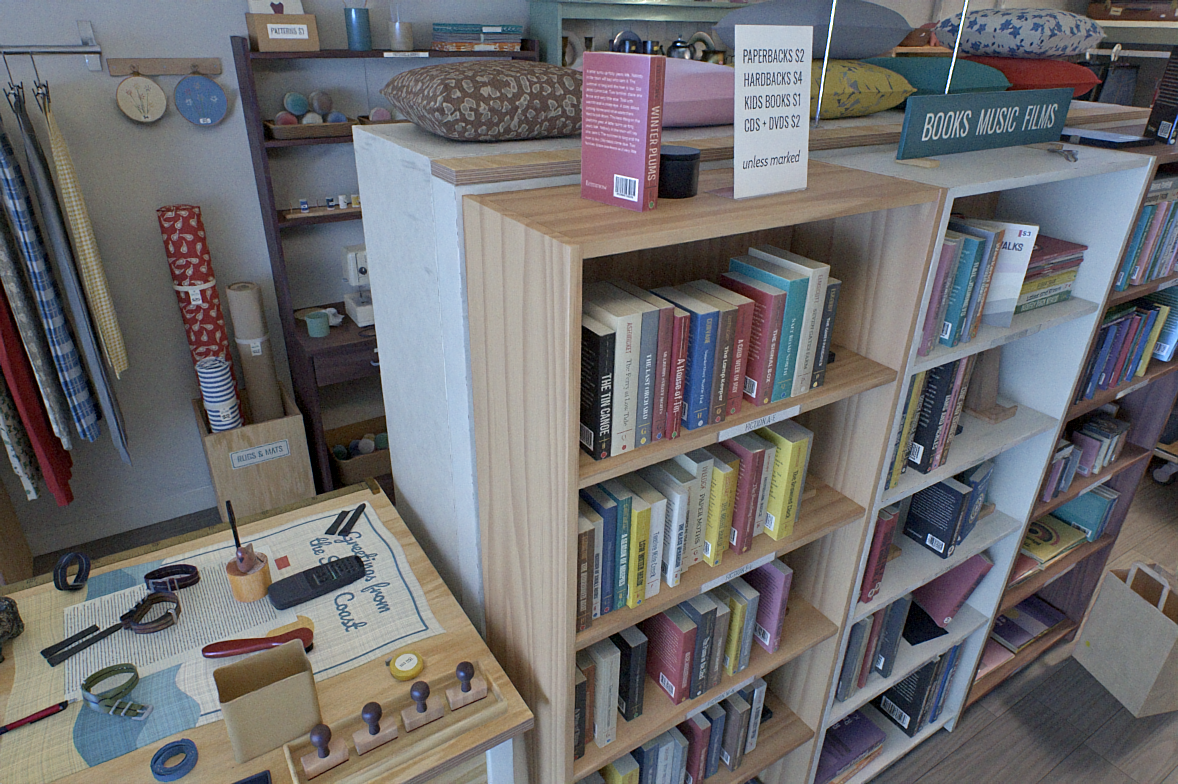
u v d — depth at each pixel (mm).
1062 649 2457
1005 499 1848
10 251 2149
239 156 2609
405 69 2795
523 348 938
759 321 1067
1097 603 2322
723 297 1030
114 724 1081
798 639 1462
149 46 2351
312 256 2880
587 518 1026
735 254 1308
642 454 985
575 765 1206
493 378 1045
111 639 1224
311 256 2877
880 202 1040
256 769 1023
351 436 3176
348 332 2721
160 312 2667
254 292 2667
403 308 1321
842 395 1177
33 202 2347
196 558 1409
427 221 1121
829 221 1289
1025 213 1652
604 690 1177
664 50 3180
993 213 1705
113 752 1040
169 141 2480
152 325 2670
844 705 1701
